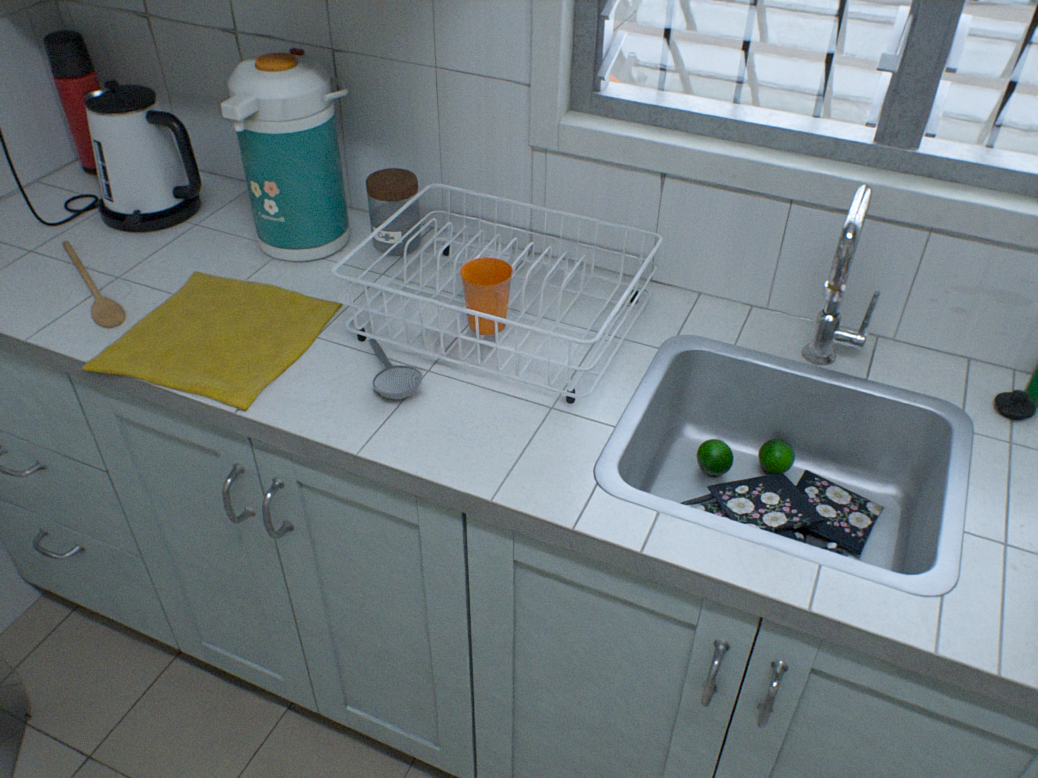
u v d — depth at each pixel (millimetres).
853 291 1389
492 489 1152
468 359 1360
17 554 1958
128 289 1496
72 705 1899
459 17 1393
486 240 1631
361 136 1609
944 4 1153
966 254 1283
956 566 1061
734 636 1112
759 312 1463
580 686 1342
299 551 1437
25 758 1809
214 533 1539
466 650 1403
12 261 1559
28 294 1481
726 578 1047
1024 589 1039
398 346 1383
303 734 1854
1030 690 945
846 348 1391
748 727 1212
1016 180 1241
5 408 1571
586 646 1273
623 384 1318
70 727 1861
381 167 1631
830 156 1328
